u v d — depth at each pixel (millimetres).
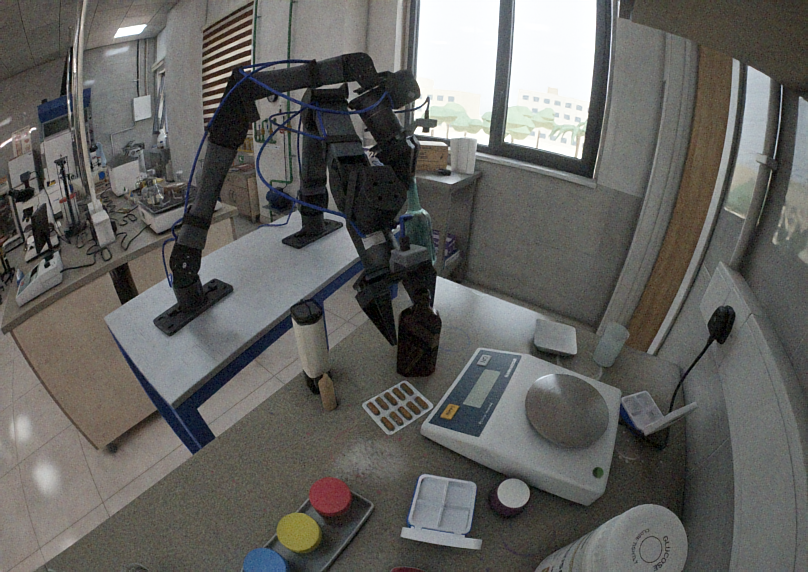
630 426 367
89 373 807
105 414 877
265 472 335
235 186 3209
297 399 447
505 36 1645
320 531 240
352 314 2071
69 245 951
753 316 239
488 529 287
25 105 2144
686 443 344
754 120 297
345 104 561
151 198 1028
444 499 310
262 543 250
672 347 587
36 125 2576
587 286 1958
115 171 1478
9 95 1667
